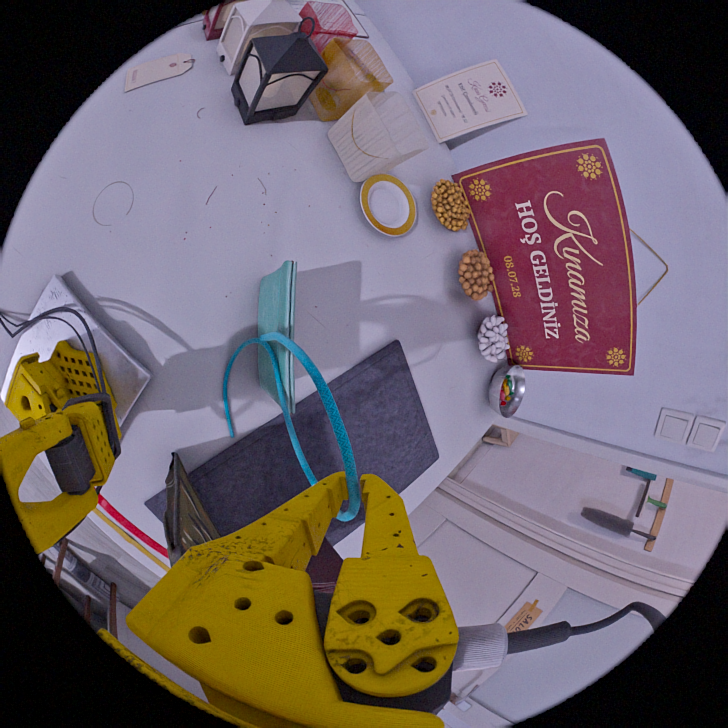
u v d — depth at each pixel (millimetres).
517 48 196
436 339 432
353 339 351
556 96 224
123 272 194
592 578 720
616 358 385
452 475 1751
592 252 330
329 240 314
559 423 601
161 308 224
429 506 1508
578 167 268
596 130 219
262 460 300
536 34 153
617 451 467
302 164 277
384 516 78
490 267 436
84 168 132
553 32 131
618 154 217
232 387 277
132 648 402
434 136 379
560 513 1187
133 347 212
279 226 279
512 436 1707
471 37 223
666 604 345
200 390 257
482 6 154
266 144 248
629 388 402
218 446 273
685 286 232
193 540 169
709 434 246
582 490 1220
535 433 670
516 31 169
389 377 385
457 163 439
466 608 901
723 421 215
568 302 404
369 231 341
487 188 384
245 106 204
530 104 265
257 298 279
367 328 360
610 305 351
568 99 214
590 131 227
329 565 278
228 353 270
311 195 292
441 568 1143
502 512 1311
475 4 156
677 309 261
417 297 400
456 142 408
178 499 170
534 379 602
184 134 192
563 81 196
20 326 119
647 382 361
